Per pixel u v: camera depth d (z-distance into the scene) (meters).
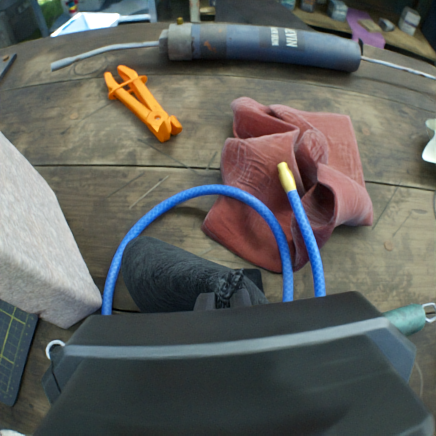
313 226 0.300
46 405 0.264
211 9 1.673
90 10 1.755
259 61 0.469
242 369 0.069
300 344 0.075
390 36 1.659
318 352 0.071
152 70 0.460
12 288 0.181
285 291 0.300
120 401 0.059
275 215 0.350
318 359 0.068
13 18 1.768
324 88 0.445
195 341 0.080
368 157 0.391
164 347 0.079
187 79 0.448
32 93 0.452
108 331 0.089
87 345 0.080
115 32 0.517
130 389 0.064
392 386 0.051
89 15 1.497
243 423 0.050
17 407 0.259
